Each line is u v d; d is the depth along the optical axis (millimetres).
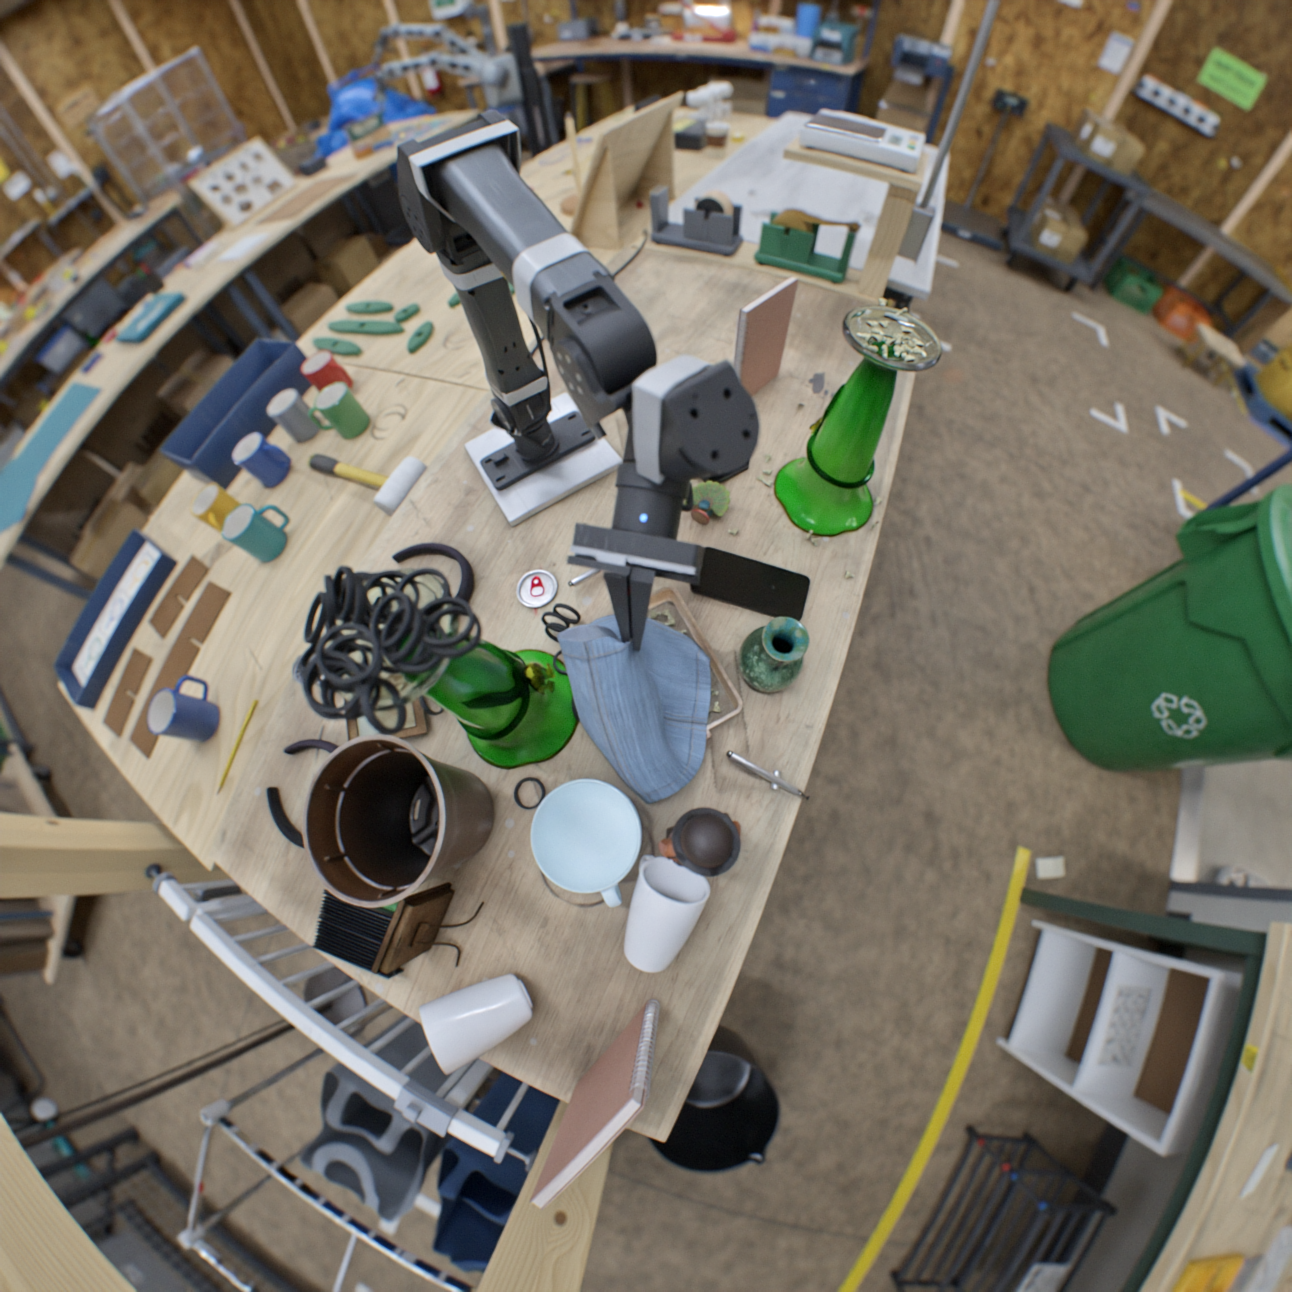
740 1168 912
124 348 1039
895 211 671
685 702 543
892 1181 875
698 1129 889
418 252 1029
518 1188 569
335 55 2289
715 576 604
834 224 772
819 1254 793
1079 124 1579
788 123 1346
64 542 1250
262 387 723
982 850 1208
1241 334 2052
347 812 407
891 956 1116
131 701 581
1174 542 1600
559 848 482
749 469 679
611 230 936
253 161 1240
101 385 965
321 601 271
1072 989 995
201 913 495
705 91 1301
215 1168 757
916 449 1715
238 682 602
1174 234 1934
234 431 705
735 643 583
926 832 1231
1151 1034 718
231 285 1183
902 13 1562
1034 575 1523
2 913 650
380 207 2113
